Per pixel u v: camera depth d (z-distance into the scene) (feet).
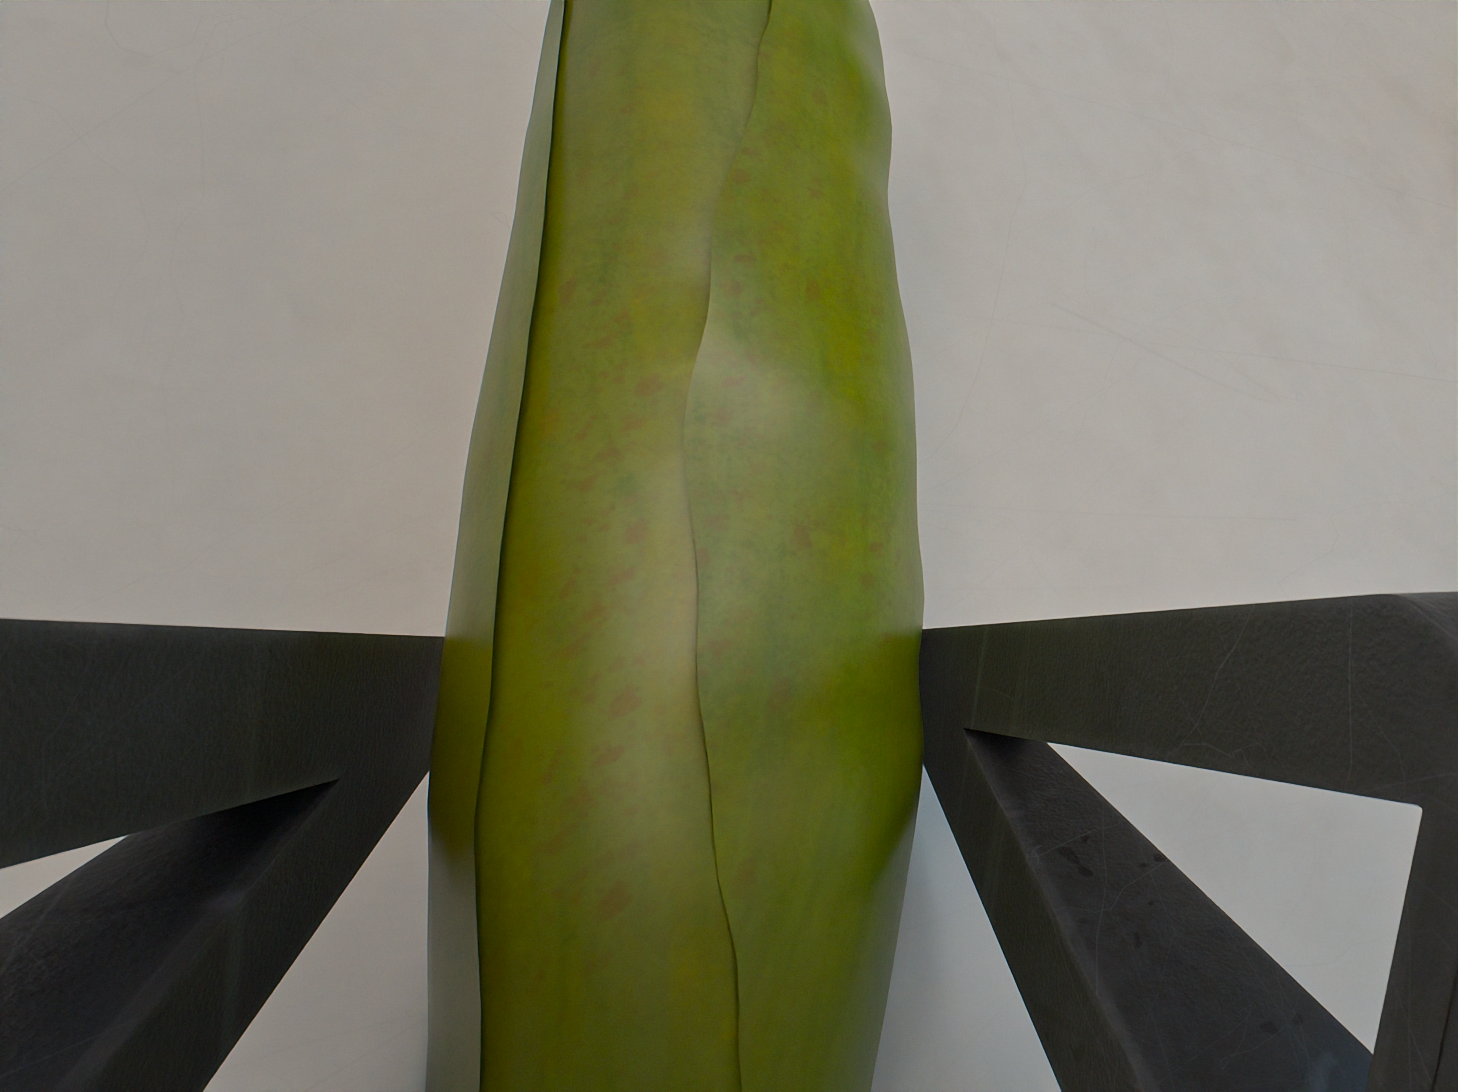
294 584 0.265
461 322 0.322
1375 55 0.716
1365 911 0.352
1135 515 0.400
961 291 0.423
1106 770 0.337
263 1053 0.217
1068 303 0.447
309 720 0.170
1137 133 0.539
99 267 0.285
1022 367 0.416
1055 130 0.509
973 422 0.390
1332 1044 0.195
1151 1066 0.176
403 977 0.234
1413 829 0.379
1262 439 0.456
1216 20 0.642
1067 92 0.531
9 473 0.251
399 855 0.245
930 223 0.437
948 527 0.360
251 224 0.310
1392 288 0.567
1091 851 0.228
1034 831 0.229
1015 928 0.222
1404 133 0.672
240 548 0.264
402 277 0.322
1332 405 0.490
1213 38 0.628
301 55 0.348
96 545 0.251
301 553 0.270
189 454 0.270
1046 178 0.486
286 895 0.170
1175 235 0.507
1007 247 0.449
